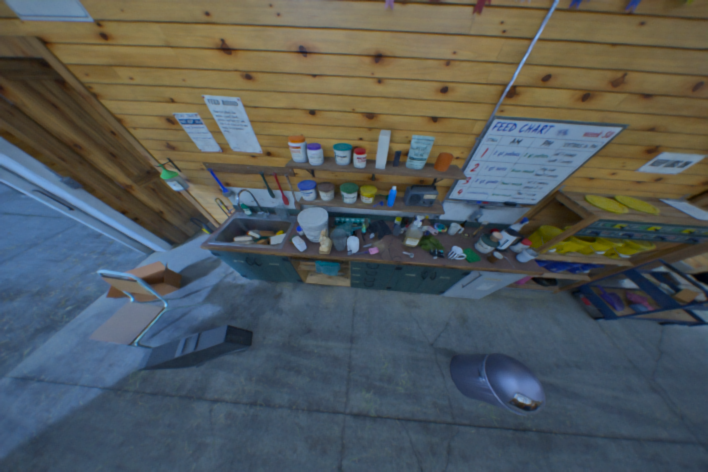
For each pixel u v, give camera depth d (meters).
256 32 0.810
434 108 0.998
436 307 2.007
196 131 1.207
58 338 1.647
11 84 1.239
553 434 1.307
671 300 1.428
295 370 1.543
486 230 1.747
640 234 1.208
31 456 1.148
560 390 1.498
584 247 1.575
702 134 0.991
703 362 1.678
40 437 1.209
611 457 1.230
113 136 1.768
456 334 1.803
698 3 0.650
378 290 2.139
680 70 0.795
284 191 1.591
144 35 0.845
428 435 1.288
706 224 1.090
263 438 1.251
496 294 2.153
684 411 1.416
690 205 1.250
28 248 2.406
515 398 0.987
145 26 0.820
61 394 1.372
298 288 2.121
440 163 1.127
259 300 1.994
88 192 1.724
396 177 1.388
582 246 1.463
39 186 1.548
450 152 1.194
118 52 0.902
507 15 0.715
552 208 1.519
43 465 1.125
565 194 1.311
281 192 1.533
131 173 1.931
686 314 1.810
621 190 1.324
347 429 1.297
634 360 1.677
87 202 1.709
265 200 1.708
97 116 1.652
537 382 1.005
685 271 2.392
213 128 1.185
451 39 0.781
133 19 0.804
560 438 1.293
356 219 1.713
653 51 0.757
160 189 2.216
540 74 0.849
